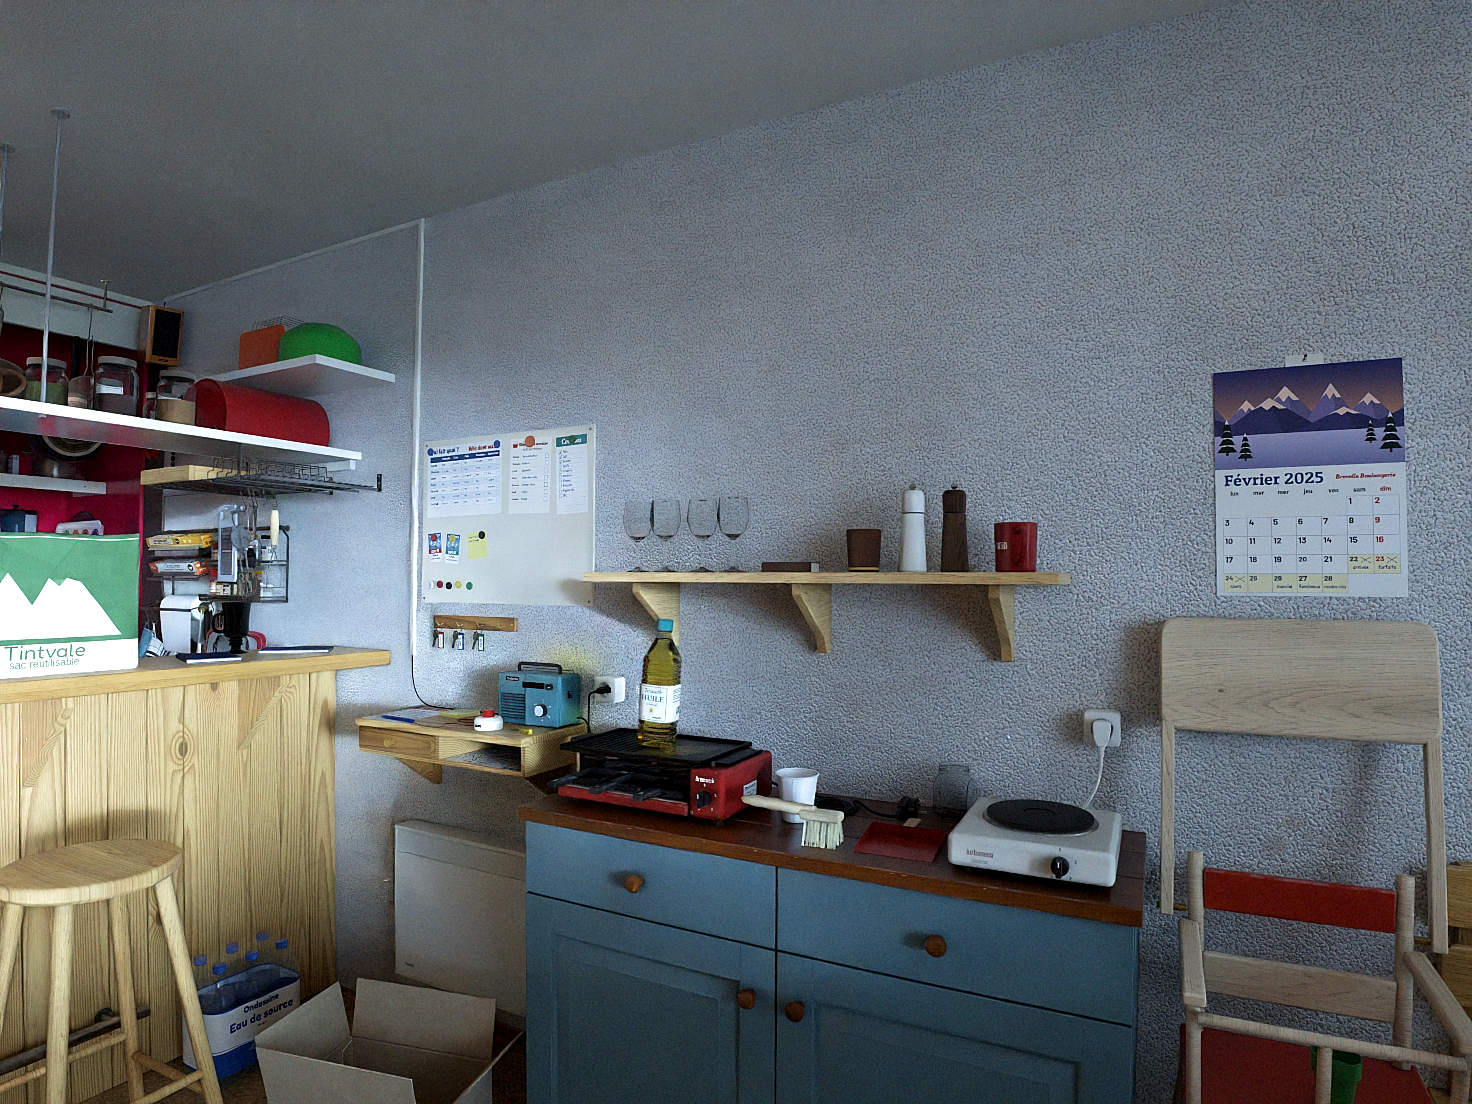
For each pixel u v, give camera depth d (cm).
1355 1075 110.9
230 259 281.9
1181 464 154.9
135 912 209.2
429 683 245.4
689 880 155.6
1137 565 158.1
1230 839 149.3
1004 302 170.9
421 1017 198.1
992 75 172.9
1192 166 154.8
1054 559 165.2
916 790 177.0
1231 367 151.2
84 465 332.4
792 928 145.6
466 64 174.4
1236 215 151.2
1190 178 154.9
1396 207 139.4
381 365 259.0
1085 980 123.1
